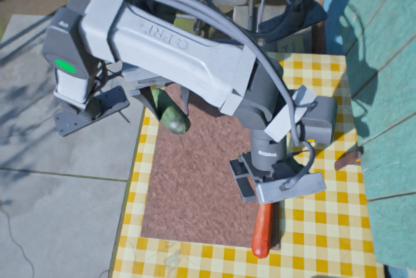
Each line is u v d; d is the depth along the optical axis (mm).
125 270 568
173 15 427
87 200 1377
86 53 312
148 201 608
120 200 1366
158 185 618
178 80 323
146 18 288
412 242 374
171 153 641
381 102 453
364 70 510
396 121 412
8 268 1294
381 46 455
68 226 1341
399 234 401
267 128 333
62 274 1270
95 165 1436
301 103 322
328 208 582
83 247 1304
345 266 544
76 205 1372
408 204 383
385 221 437
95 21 270
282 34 724
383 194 443
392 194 420
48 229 1342
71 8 321
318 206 585
